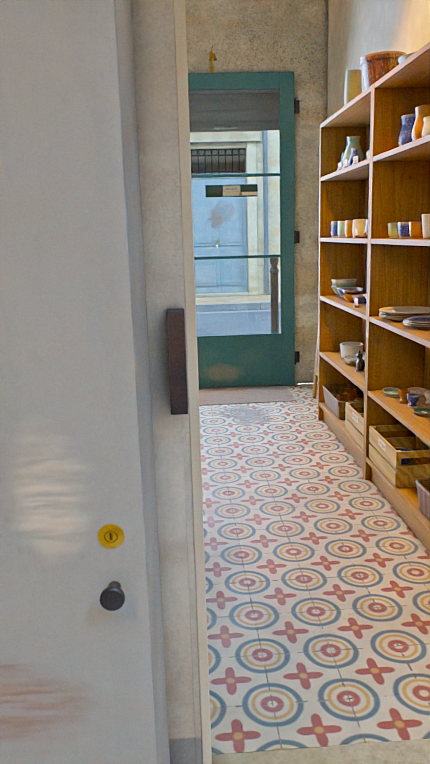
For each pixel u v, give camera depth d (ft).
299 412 14.273
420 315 8.871
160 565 4.241
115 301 2.617
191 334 3.917
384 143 9.198
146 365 3.585
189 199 3.746
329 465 11.000
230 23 14.991
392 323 8.968
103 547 2.845
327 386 13.377
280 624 6.583
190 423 4.038
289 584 7.325
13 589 2.860
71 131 2.468
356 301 10.861
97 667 2.971
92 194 2.522
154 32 3.546
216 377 16.630
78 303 2.609
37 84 2.424
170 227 3.775
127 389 2.699
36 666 2.950
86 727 3.036
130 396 2.706
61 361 2.655
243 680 5.775
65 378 2.672
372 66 9.770
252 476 10.603
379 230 9.458
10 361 2.642
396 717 5.287
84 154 2.488
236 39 15.075
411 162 9.279
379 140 9.184
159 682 3.580
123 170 2.527
